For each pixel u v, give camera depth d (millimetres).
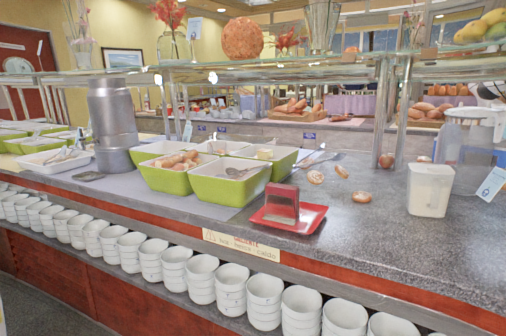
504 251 794
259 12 7879
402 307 780
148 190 1291
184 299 1231
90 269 1602
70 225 1546
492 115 989
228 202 1081
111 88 1442
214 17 7798
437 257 768
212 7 7105
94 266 1507
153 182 1245
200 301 1171
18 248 2047
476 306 695
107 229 1510
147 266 1292
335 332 889
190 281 1163
